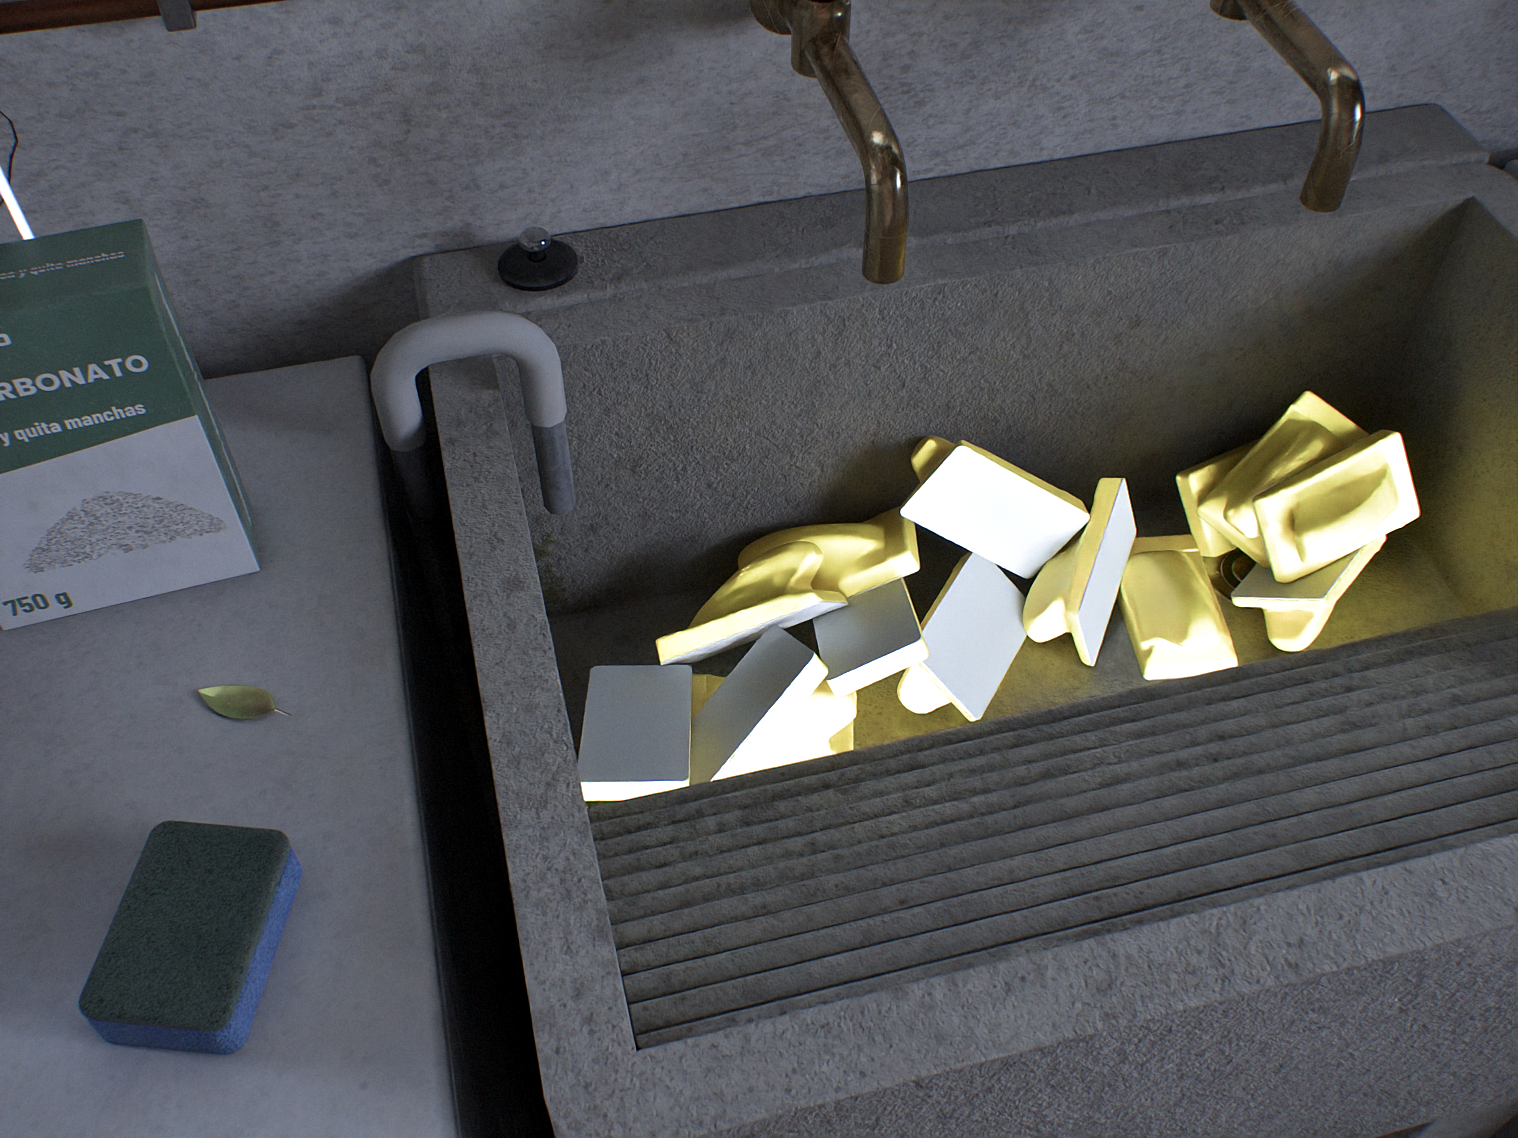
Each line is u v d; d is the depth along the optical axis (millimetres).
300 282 930
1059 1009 601
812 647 1054
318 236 908
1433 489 1088
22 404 673
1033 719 896
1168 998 604
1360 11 982
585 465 963
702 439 973
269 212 887
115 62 795
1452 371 1041
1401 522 1046
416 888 671
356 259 928
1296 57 785
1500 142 1108
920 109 951
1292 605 1016
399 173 890
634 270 921
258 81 823
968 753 862
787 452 1003
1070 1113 670
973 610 1019
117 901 666
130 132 827
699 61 884
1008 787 811
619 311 902
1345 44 1000
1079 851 714
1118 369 1026
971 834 756
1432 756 770
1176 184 984
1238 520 1030
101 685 747
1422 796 718
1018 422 1041
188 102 822
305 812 697
